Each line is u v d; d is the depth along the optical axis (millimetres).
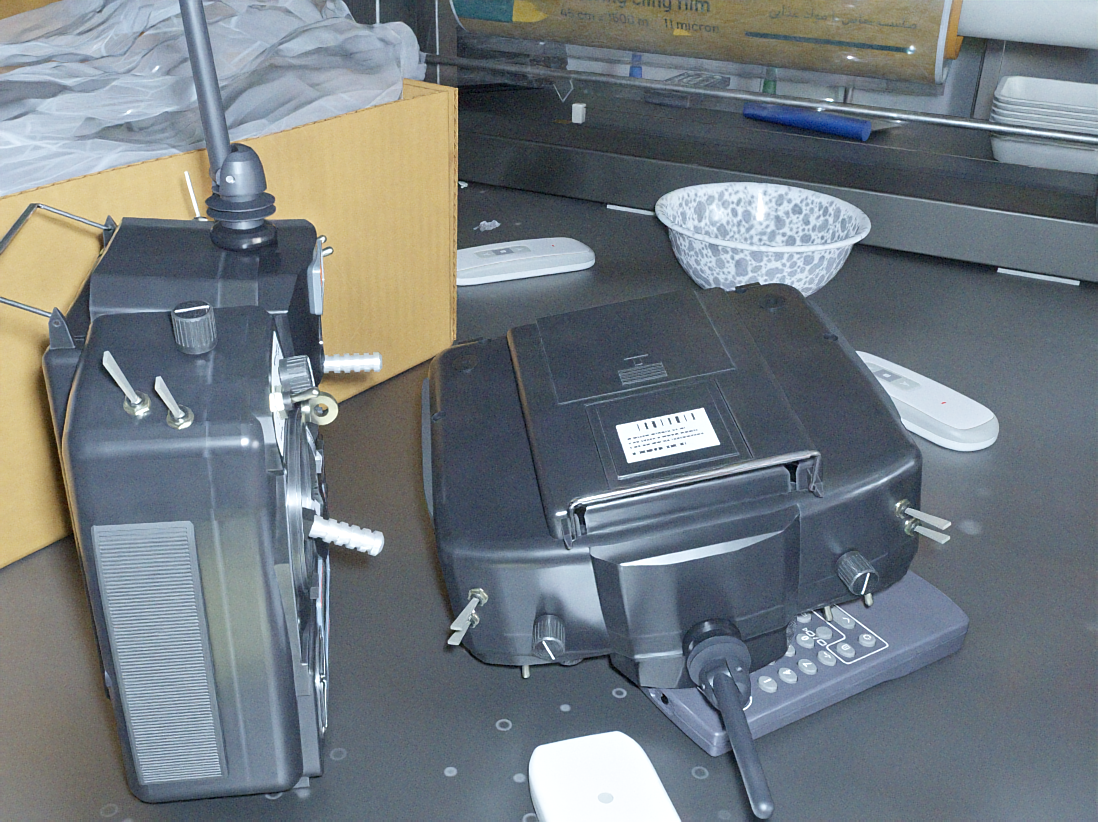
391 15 1056
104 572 329
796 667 447
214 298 360
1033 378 729
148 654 345
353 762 418
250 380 332
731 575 403
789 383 465
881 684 465
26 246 476
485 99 1389
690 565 397
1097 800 412
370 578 518
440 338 727
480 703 448
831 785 415
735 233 889
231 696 362
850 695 452
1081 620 507
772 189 882
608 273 873
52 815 391
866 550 428
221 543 334
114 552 327
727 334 480
